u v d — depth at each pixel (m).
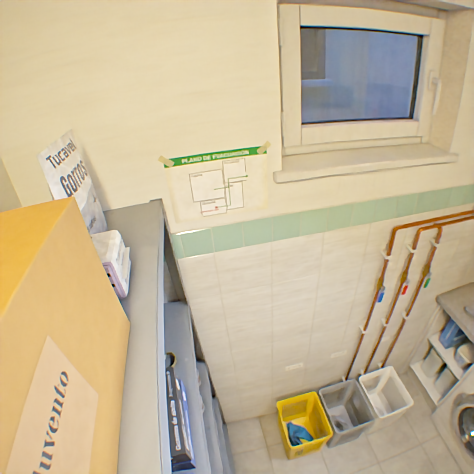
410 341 1.751
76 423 0.227
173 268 0.982
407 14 0.735
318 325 1.372
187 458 0.541
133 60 0.624
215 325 1.214
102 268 0.385
